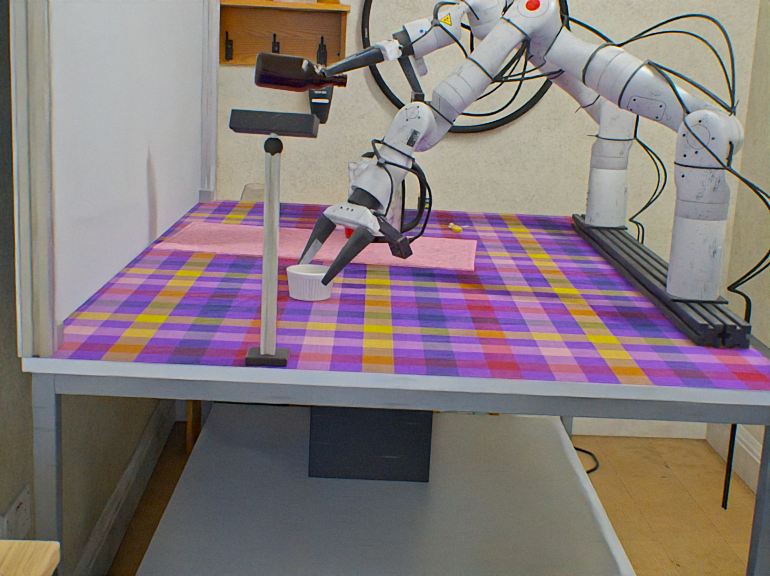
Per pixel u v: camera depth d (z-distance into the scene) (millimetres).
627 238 2665
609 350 1783
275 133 1555
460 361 1677
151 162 2455
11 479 1943
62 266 1777
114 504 2840
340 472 2811
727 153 1944
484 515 2637
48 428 1621
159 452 3522
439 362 1667
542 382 1600
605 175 2749
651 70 2022
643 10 3632
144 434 3300
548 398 1616
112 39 2041
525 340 1819
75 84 1804
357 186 2107
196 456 2917
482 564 2385
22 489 2000
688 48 3663
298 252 2460
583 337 1857
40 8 1483
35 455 1629
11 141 1863
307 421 3229
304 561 2358
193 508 2595
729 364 1736
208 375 1595
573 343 1815
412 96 2374
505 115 3688
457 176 3726
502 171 3728
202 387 1609
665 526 3186
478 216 3154
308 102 3656
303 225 2849
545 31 2118
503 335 1844
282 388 1610
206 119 3141
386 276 2270
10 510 1914
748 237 3655
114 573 2747
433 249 2579
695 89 3693
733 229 3796
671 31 2034
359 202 2053
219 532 2476
